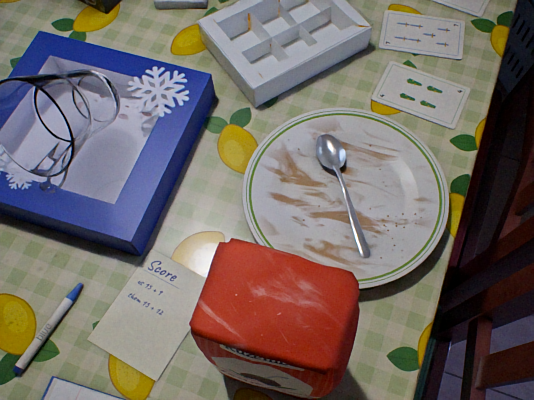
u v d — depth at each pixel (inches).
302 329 9.57
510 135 55.46
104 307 17.23
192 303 17.19
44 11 22.74
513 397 44.50
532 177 27.53
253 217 17.77
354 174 18.90
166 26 22.31
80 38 22.08
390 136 19.19
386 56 21.52
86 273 17.72
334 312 9.75
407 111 20.31
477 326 24.31
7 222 18.54
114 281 17.60
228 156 19.60
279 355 9.49
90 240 18.05
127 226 16.90
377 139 19.25
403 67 21.21
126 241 16.76
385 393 16.02
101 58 19.79
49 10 22.76
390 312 17.07
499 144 34.89
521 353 20.19
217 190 19.00
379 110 20.40
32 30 22.29
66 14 22.65
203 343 10.71
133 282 17.53
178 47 21.82
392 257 17.26
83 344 16.73
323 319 9.67
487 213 51.70
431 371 28.85
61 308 16.90
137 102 18.87
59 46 20.06
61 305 16.94
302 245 17.61
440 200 17.98
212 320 9.81
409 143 18.99
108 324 16.94
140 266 17.76
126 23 22.40
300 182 18.78
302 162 19.13
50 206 17.23
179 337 16.75
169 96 18.99
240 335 9.58
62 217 17.07
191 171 19.34
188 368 16.39
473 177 32.25
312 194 18.58
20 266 17.85
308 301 9.82
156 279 17.56
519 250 23.20
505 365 21.09
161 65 19.66
